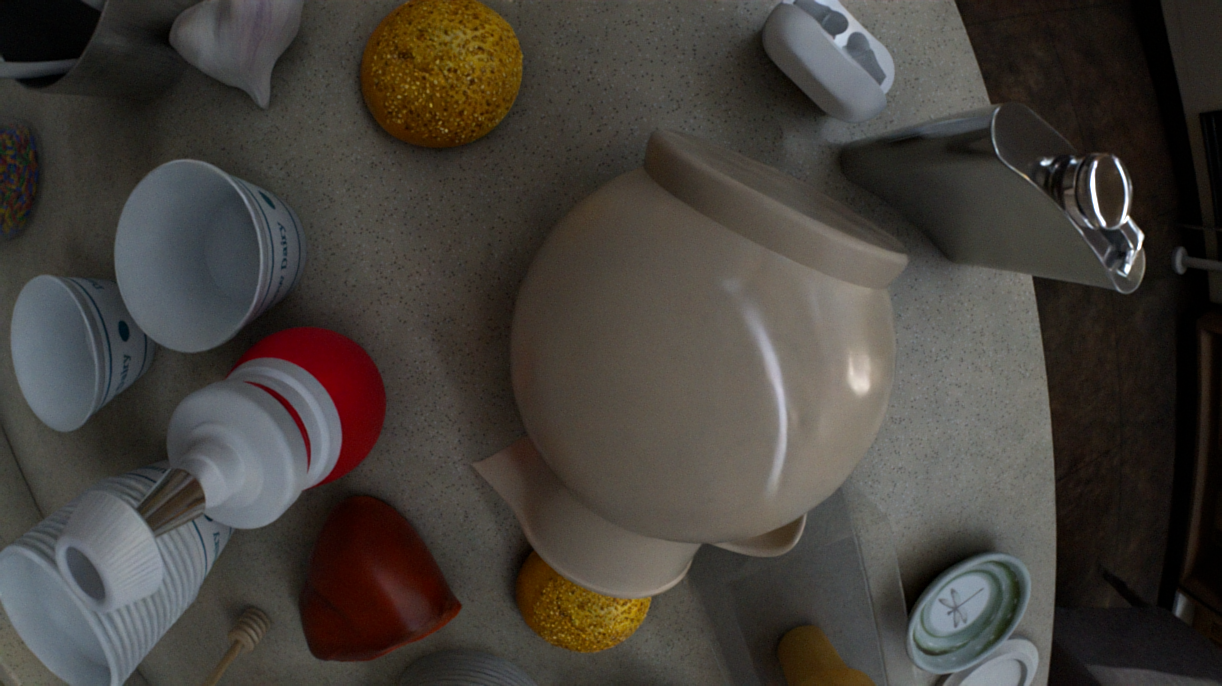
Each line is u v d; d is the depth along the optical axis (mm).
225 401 182
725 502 159
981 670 339
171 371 285
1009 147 152
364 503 289
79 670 189
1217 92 871
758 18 247
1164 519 1387
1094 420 1281
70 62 183
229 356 284
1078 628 973
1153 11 946
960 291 282
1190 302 1201
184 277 251
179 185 221
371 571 266
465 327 283
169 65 229
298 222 264
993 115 150
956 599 323
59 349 254
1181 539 1360
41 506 309
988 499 315
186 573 241
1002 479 312
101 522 116
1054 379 1248
